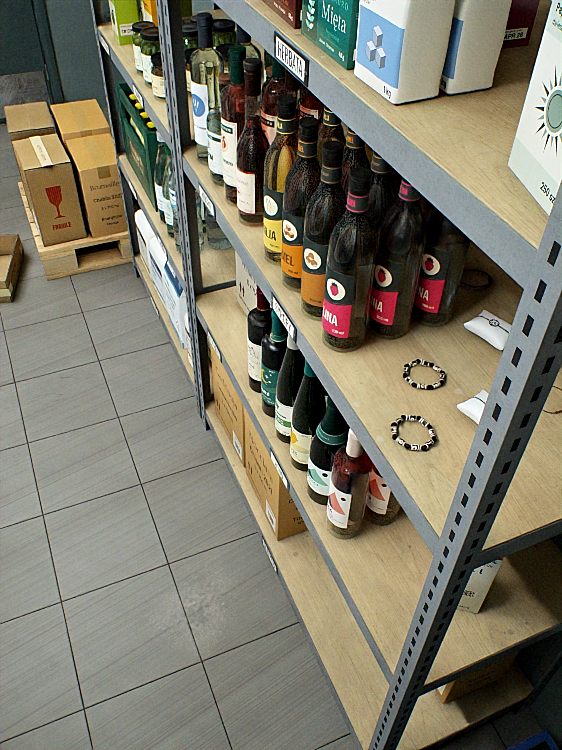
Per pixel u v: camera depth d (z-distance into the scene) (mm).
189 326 2088
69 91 3924
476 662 1227
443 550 877
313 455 1366
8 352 2567
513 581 1339
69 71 3853
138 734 1637
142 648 1784
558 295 556
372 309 1135
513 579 1342
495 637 1258
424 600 977
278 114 1118
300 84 1246
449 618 990
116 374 2493
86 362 2535
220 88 1384
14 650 1773
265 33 968
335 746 1627
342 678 1641
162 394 2428
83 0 3645
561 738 1594
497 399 675
